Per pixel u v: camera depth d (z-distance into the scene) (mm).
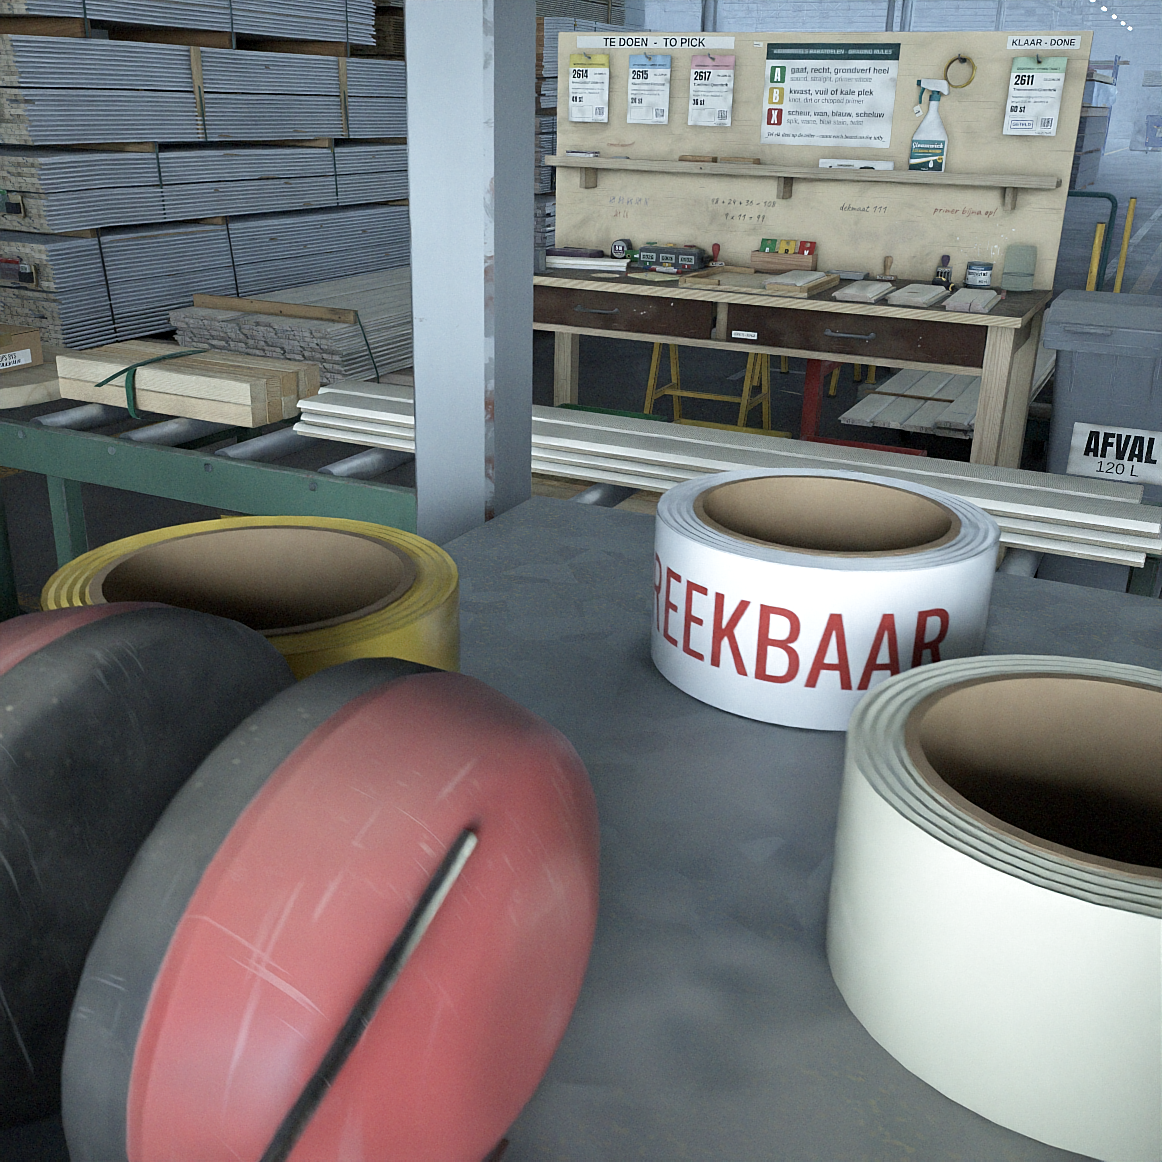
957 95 3825
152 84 7282
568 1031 244
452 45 485
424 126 501
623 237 4427
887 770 242
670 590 382
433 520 559
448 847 173
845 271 4069
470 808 178
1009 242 3889
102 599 311
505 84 494
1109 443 3515
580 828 202
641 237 4399
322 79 8407
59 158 6603
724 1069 235
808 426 4961
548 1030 196
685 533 373
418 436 549
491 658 405
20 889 193
